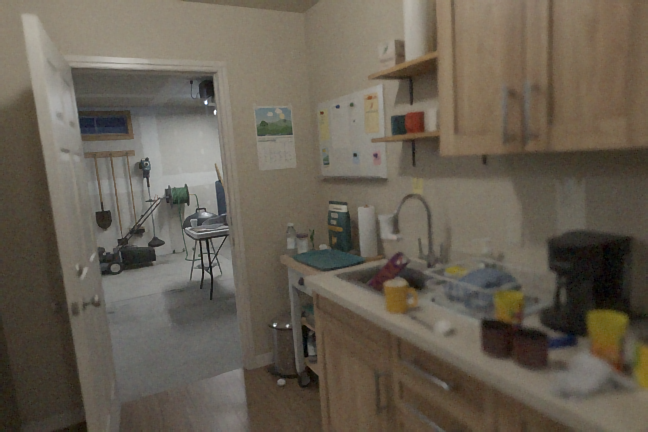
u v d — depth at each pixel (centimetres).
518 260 165.8
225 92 271.9
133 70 250.4
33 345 236.0
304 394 262.6
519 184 161.1
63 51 230.2
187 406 258.4
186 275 568.7
